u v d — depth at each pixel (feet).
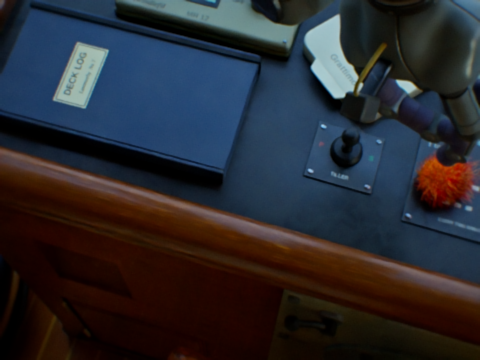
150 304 3.744
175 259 2.902
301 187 2.664
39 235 3.177
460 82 1.876
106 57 2.753
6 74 2.722
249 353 4.118
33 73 2.725
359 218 2.625
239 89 2.713
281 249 2.492
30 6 2.831
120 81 2.718
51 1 2.930
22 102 2.682
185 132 2.648
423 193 2.591
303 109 2.775
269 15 1.597
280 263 2.482
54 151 2.702
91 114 2.669
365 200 2.650
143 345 4.836
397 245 2.592
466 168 2.575
